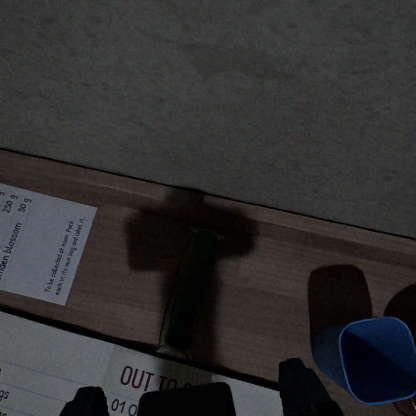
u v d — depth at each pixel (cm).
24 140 37.6
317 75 20.7
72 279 43.2
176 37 20.1
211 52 20.6
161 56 21.8
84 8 19.4
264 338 43.3
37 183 43.7
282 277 45.3
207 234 32.4
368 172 29.8
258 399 40.4
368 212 37.6
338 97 22.1
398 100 21.3
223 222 43.7
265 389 40.7
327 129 25.4
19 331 40.5
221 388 14.3
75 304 42.7
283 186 35.7
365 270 46.3
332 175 31.6
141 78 24.1
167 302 43.5
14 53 24.3
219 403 13.5
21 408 38.5
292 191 36.4
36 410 38.5
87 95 27.3
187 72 22.6
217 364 42.2
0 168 41.1
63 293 42.7
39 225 44.4
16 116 32.9
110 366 40.6
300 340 43.6
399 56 18.3
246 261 45.4
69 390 39.3
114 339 41.8
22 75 26.5
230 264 45.2
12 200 44.9
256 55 20.2
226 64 21.3
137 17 19.3
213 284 44.4
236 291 44.4
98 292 43.2
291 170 32.2
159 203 41.6
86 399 19.7
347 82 20.7
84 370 40.0
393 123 23.4
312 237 42.3
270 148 29.3
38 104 30.0
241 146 29.9
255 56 20.3
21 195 45.1
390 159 27.4
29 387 39.0
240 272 45.0
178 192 40.6
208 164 34.4
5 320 40.7
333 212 39.4
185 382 40.1
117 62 23.1
